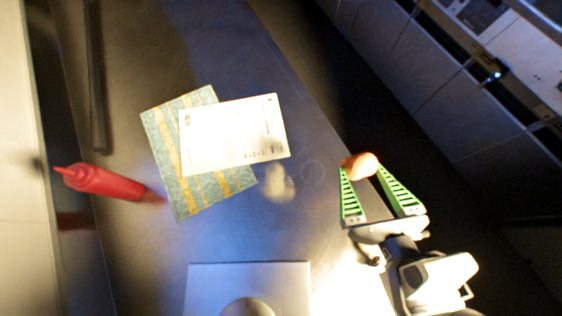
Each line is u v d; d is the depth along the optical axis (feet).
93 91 2.077
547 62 2.594
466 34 3.134
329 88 5.673
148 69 2.268
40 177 1.536
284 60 2.266
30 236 1.305
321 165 1.869
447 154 4.376
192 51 2.337
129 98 2.151
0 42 1.758
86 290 1.410
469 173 4.120
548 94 2.659
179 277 1.602
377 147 5.083
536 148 3.021
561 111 2.614
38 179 1.522
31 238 1.305
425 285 0.789
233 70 2.237
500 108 3.198
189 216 1.740
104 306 1.478
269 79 2.188
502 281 4.106
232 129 1.984
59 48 2.385
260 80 2.187
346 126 5.288
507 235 4.124
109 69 2.281
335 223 1.705
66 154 1.783
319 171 1.851
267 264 1.575
